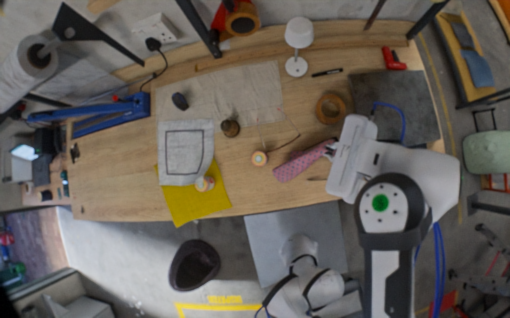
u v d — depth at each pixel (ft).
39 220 4.802
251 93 2.368
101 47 1.641
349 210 5.031
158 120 2.336
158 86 2.388
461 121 5.297
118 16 1.350
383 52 2.394
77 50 1.476
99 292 4.579
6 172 2.115
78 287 4.302
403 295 0.518
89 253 4.760
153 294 4.682
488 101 4.849
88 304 3.891
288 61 2.365
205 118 2.337
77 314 3.172
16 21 0.638
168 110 2.348
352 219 5.005
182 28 1.891
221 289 4.768
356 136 1.366
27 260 4.477
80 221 4.887
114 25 1.434
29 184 2.487
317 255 2.656
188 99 2.362
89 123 2.333
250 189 2.256
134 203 2.221
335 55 2.428
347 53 2.433
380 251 0.641
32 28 0.834
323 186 2.261
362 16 2.196
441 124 5.281
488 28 5.790
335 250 2.663
